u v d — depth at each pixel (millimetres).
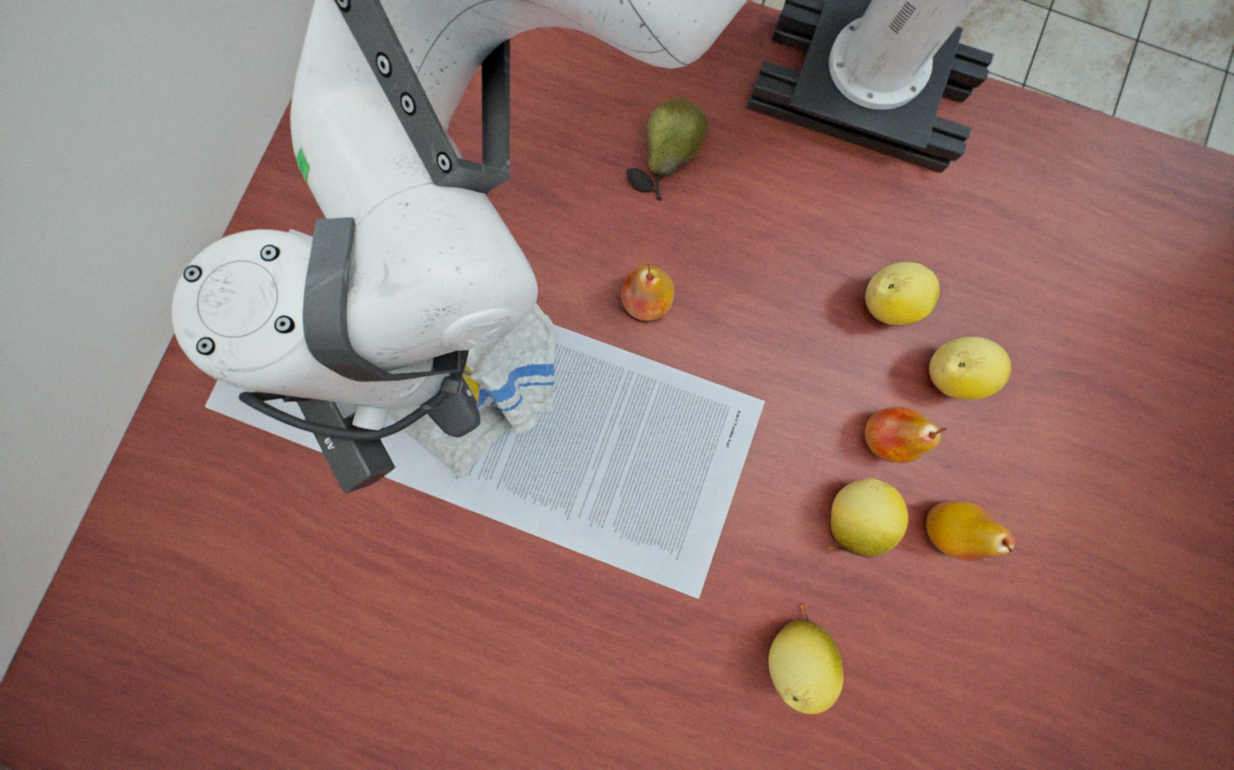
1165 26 1560
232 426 540
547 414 539
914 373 541
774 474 528
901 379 541
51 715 503
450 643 509
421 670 506
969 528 454
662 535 521
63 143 405
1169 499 522
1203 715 494
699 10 125
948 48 541
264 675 506
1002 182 569
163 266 517
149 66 443
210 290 177
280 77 568
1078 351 543
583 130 582
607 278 558
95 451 517
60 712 503
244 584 518
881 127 530
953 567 515
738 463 530
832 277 556
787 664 440
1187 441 529
